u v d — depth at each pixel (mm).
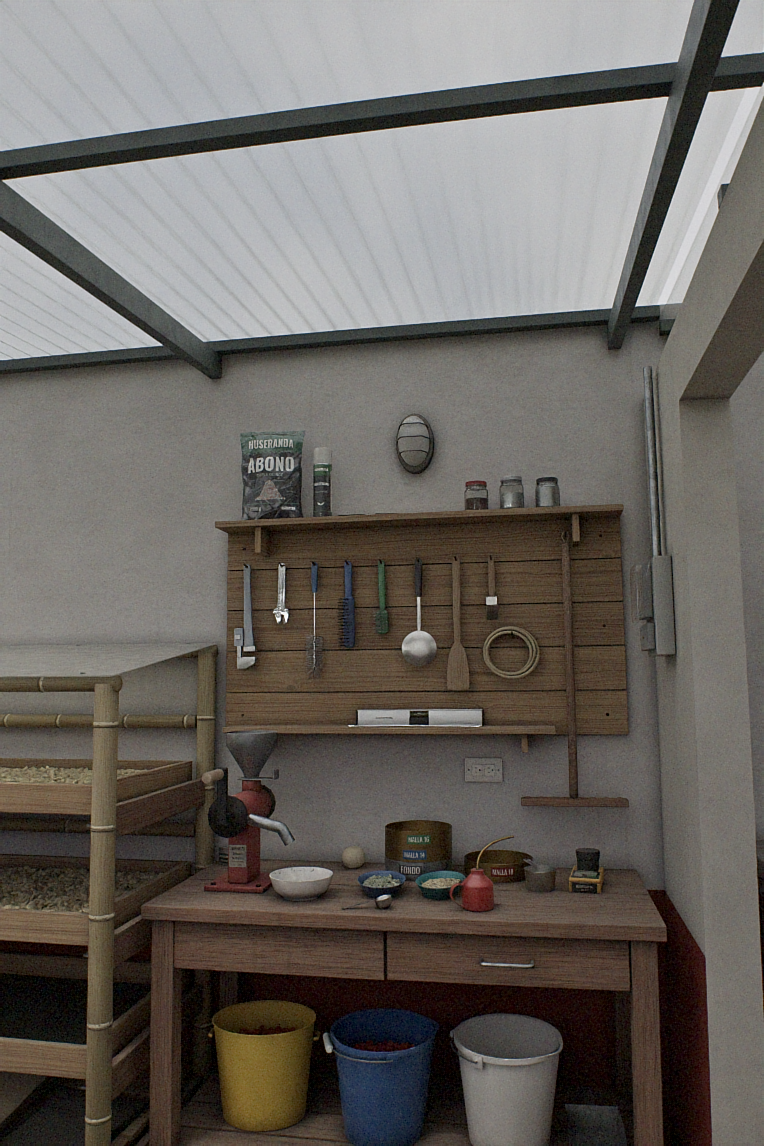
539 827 2507
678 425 2002
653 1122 1853
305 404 2793
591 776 2497
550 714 2517
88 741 2793
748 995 1813
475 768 2549
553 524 2580
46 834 2782
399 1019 2290
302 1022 2326
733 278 1430
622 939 1891
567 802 2397
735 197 1394
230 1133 2133
